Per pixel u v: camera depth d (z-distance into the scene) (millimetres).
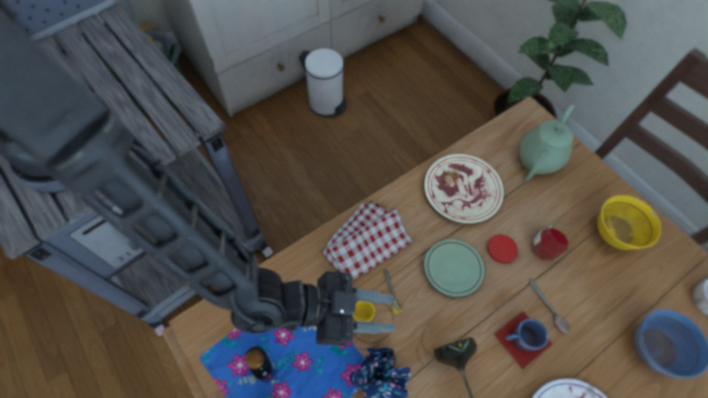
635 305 973
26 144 415
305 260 1022
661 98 1161
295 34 1965
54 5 1193
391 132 2117
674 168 1238
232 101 2051
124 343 1661
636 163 1833
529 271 1010
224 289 605
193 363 916
